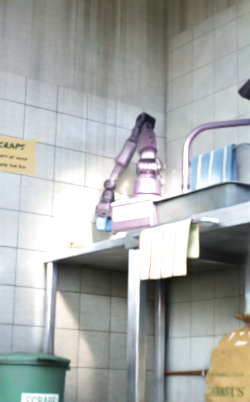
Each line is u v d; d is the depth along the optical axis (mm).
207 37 3731
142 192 3169
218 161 3410
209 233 2759
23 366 2664
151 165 3199
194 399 3426
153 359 3623
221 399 2632
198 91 3724
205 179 3455
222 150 3390
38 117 3506
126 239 2836
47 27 3614
